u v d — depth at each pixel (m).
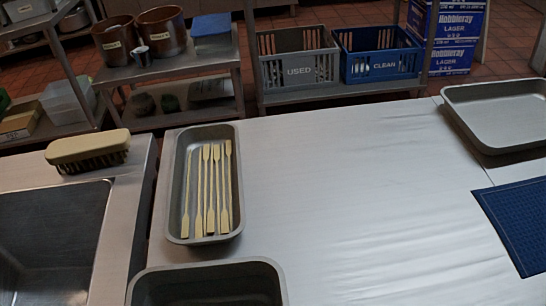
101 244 0.461
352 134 0.575
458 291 0.365
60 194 0.568
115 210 0.504
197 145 0.589
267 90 1.943
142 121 1.971
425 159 0.519
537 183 0.455
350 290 0.385
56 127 1.894
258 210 0.482
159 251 0.447
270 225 0.462
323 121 0.606
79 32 3.015
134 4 2.863
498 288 0.358
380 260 0.408
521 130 0.543
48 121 1.953
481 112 0.586
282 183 0.513
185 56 1.782
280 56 1.804
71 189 0.562
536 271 0.361
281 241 0.443
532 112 0.574
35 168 0.593
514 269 0.371
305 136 0.582
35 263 0.718
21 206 0.581
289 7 3.348
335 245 0.430
